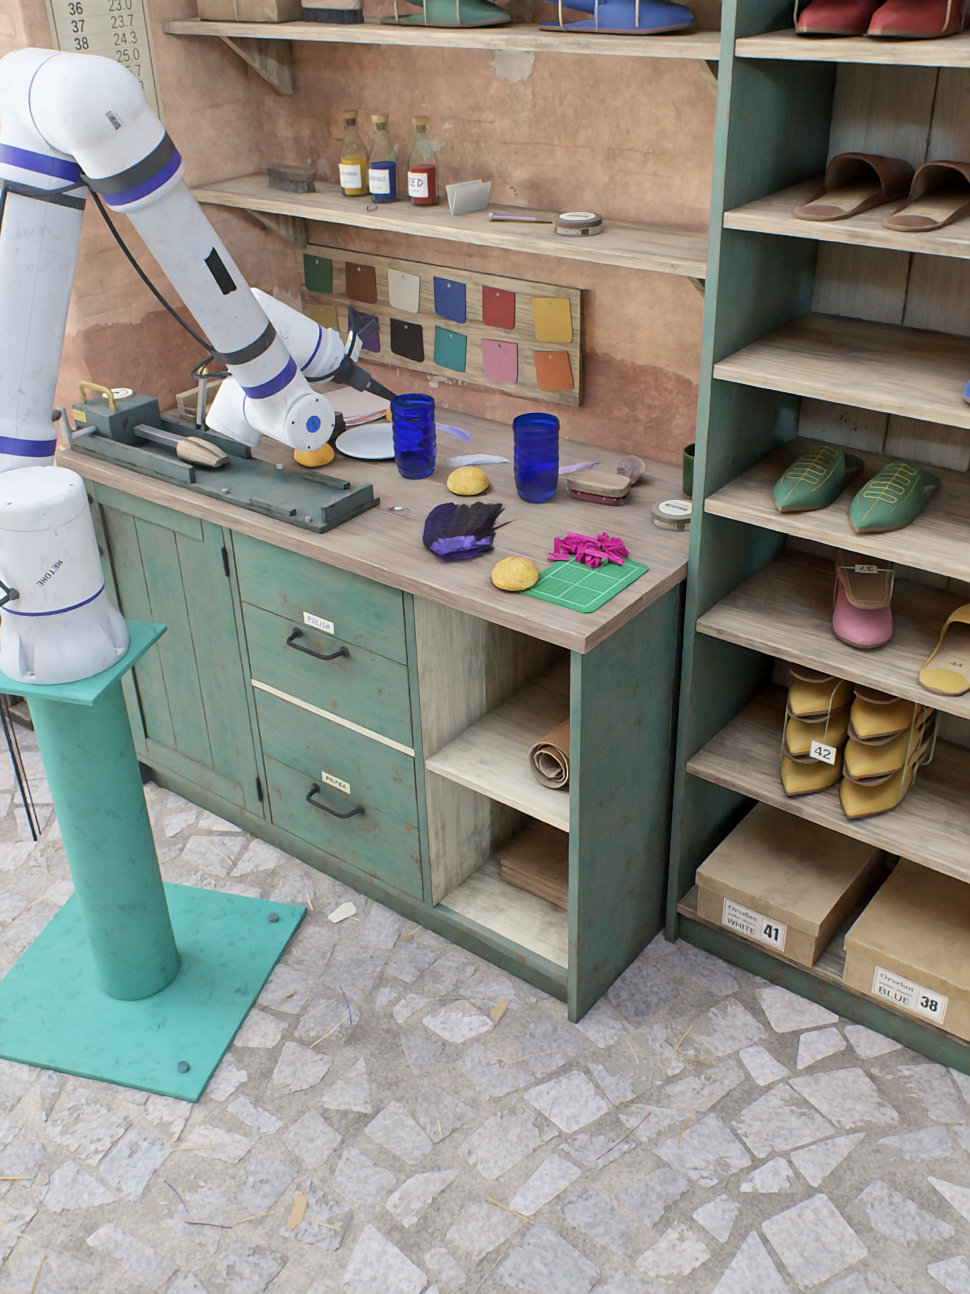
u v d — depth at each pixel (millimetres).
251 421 2161
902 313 1925
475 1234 1870
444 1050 2173
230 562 2259
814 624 1992
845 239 1607
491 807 2393
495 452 2382
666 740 2155
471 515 2131
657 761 2151
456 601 1914
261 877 2571
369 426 2474
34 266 1839
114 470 2359
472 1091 2097
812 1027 2192
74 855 2116
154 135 1742
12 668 1900
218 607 2344
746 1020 2208
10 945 2420
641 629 1952
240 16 2265
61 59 1717
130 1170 1982
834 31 1547
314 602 2157
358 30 2089
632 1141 2004
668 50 1777
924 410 1638
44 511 1788
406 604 2011
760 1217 1882
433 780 2202
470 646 2170
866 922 2113
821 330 1922
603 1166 1965
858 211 1658
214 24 2278
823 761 2082
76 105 1674
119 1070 2137
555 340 2340
